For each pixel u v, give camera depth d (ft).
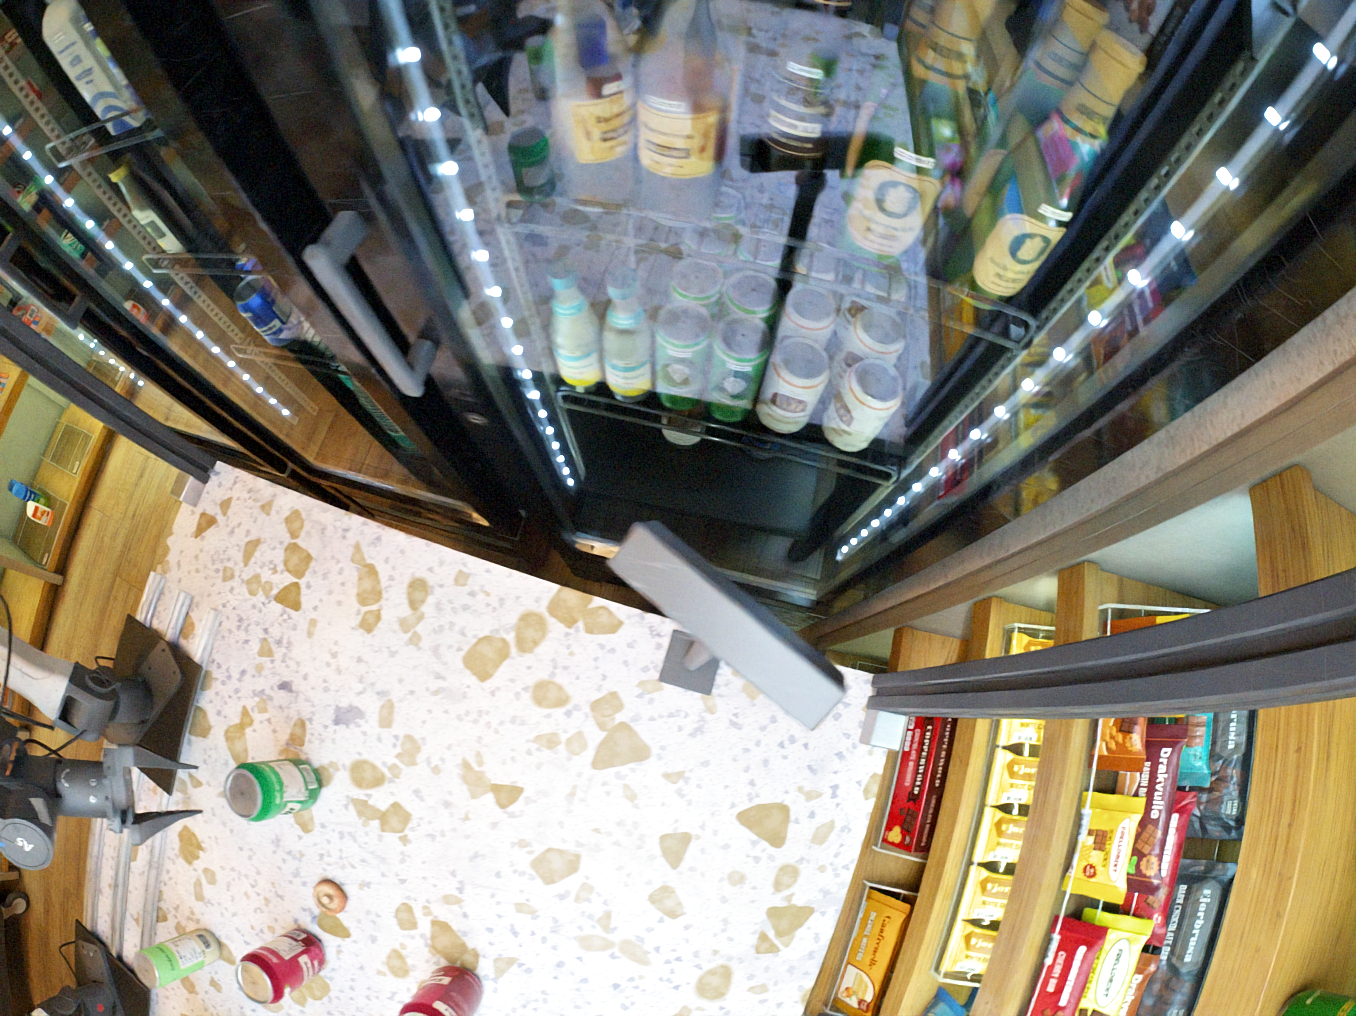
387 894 1.659
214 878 1.597
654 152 1.067
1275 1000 0.336
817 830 1.784
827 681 0.771
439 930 1.625
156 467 4.682
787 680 0.787
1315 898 0.393
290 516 2.133
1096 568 1.306
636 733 1.898
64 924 2.839
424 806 1.785
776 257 1.882
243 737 1.820
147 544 4.398
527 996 1.552
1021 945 0.994
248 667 1.916
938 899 1.479
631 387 2.076
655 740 1.891
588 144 1.080
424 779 1.818
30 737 3.555
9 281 1.737
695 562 0.851
